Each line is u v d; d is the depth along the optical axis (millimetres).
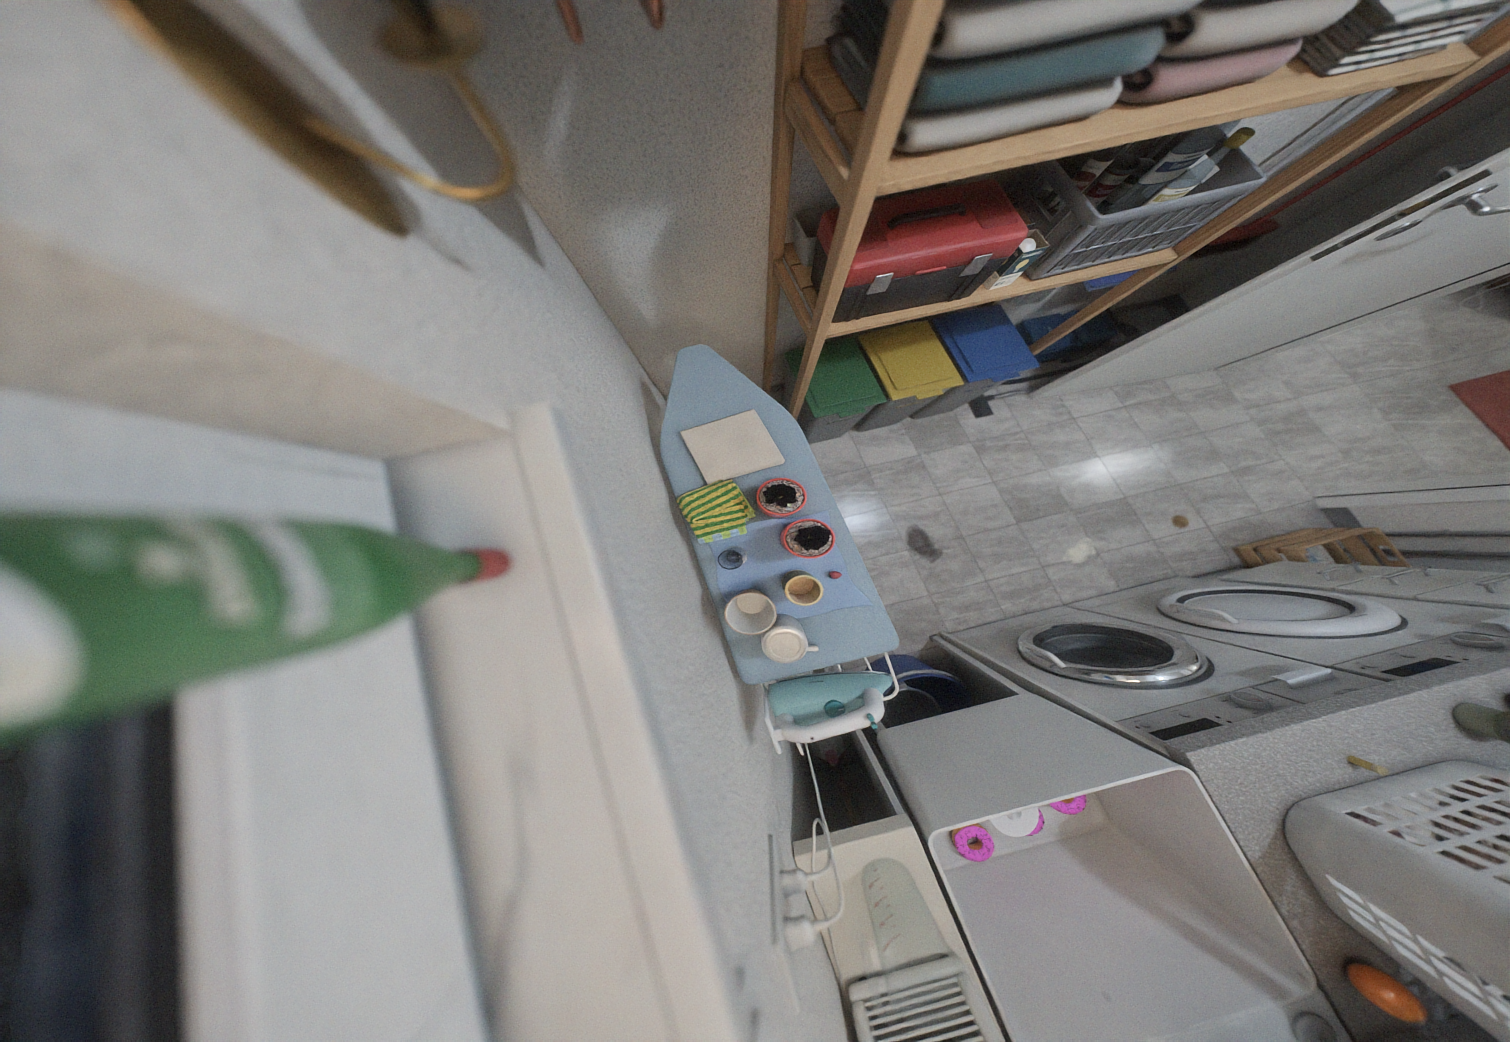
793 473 777
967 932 581
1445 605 922
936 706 1199
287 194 176
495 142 215
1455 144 1067
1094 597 1511
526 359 366
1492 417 1658
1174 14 374
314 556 136
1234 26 397
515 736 237
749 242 839
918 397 1227
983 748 783
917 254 639
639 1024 204
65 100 114
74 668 83
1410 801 603
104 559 93
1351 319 1346
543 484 275
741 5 462
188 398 171
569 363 494
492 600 257
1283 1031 547
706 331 1148
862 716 568
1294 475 1624
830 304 687
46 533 89
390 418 228
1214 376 1737
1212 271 1599
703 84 532
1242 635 1000
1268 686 788
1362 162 1083
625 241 760
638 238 760
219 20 164
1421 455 1631
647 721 246
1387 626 877
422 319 237
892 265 650
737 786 480
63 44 118
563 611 254
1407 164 1142
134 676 92
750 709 752
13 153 99
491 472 278
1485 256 976
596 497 402
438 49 169
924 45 325
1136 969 622
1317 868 566
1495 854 475
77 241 104
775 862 484
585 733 237
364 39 305
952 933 582
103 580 91
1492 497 1212
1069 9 345
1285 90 477
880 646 697
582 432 439
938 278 717
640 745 235
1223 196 679
